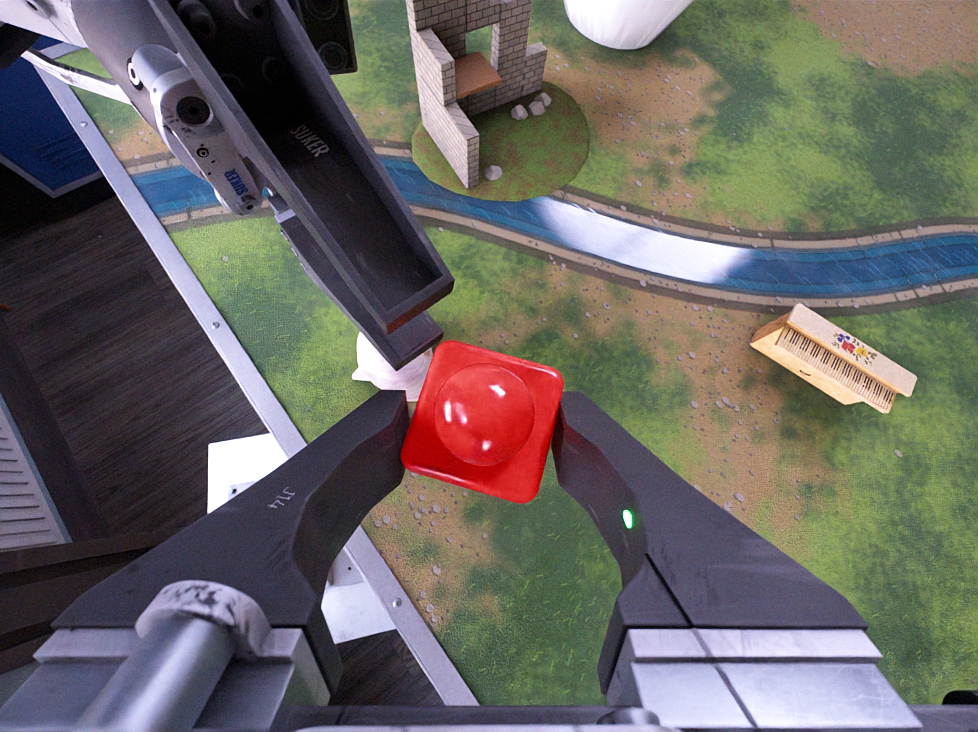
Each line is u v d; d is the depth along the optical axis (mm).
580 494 116
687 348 312
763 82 415
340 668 76
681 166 370
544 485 271
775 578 70
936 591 269
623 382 299
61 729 52
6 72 955
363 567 247
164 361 1175
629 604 65
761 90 411
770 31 442
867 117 410
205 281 300
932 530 281
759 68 421
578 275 325
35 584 209
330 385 282
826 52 438
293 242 156
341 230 107
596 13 377
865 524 279
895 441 300
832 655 59
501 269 322
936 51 453
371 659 983
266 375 281
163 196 320
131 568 69
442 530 258
